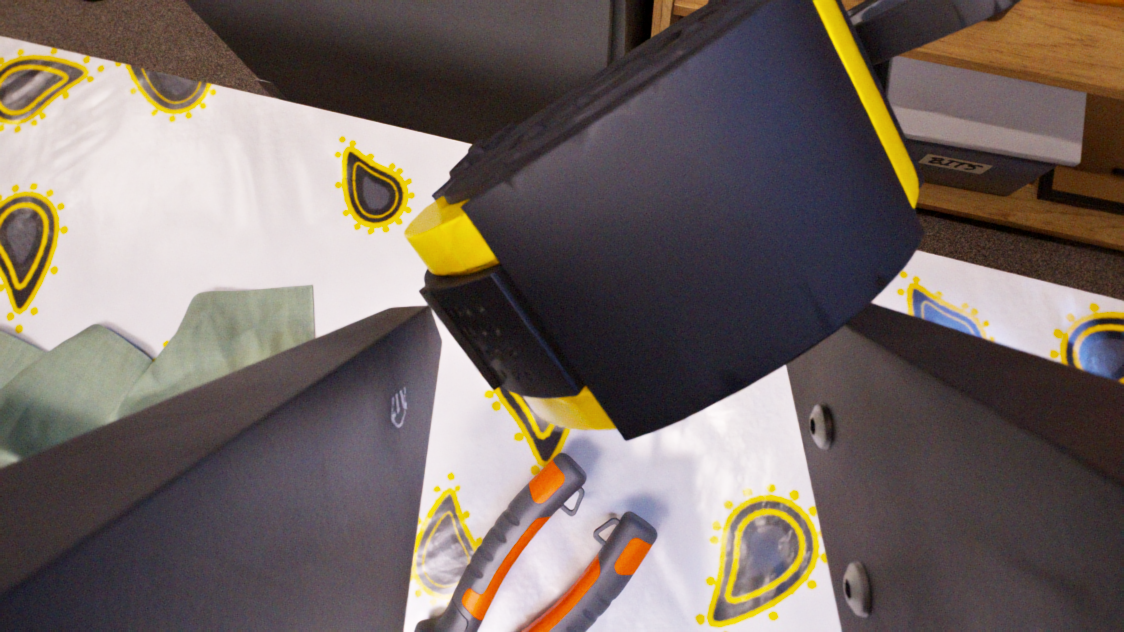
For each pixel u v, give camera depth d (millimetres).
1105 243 1001
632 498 372
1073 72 682
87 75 435
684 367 85
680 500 370
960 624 58
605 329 84
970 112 882
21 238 421
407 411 100
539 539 372
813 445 100
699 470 371
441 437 384
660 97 74
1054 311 371
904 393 68
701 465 372
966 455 56
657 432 376
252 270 407
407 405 100
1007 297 374
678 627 360
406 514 98
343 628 74
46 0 1269
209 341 377
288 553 62
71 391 392
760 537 364
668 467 373
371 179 410
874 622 78
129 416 62
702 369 85
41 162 428
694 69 74
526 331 87
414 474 102
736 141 77
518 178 77
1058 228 1004
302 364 78
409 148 412
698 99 75
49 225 421
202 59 1226
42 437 376
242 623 54
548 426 381
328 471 72
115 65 435
